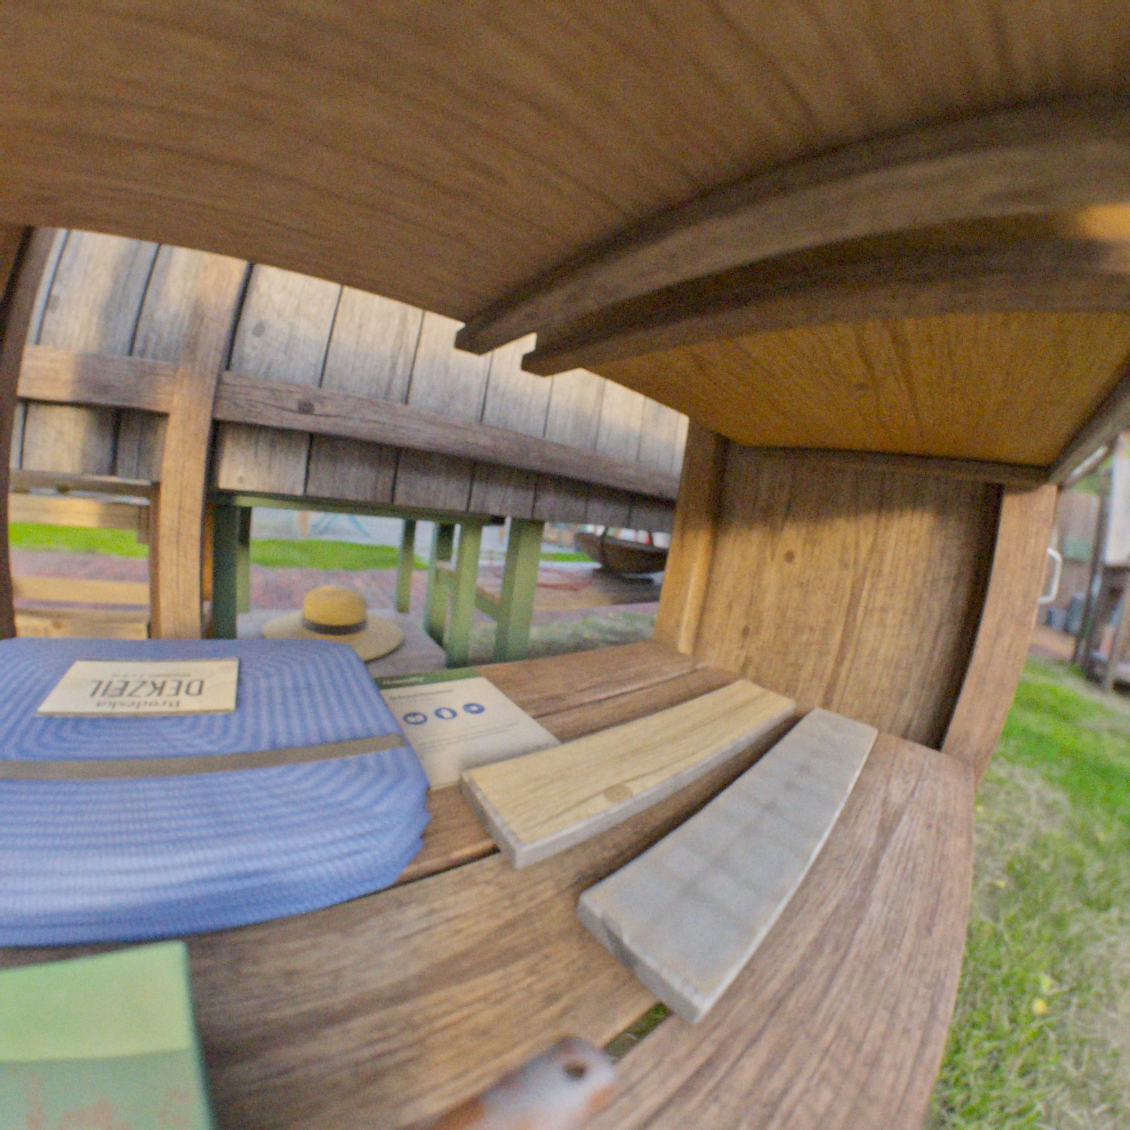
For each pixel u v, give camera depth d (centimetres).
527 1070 7.2
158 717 20.1
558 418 87.1
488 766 30.9
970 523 43.5
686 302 22.5
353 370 59.8
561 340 32.3
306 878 15.4
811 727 42.9
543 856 23.8
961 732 38.2
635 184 13.9
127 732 17.4
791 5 5.0
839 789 30.3
